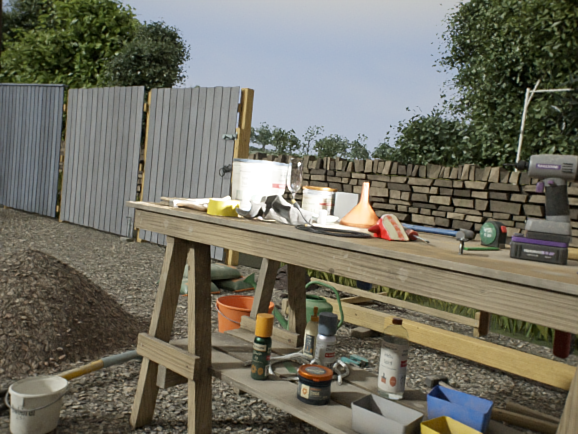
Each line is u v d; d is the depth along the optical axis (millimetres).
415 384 2758
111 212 7115
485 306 1115
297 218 1653
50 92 8239
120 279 4517
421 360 3155
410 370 2951
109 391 2297
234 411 2216
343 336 3465
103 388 2333
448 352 3192
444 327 3996
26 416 1894
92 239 6610
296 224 1640
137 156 6747
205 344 1838
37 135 8503
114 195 7074
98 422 2040
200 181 5947
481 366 3180
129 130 6884
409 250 1277
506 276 1079
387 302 4268
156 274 4844
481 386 2852
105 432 1966
